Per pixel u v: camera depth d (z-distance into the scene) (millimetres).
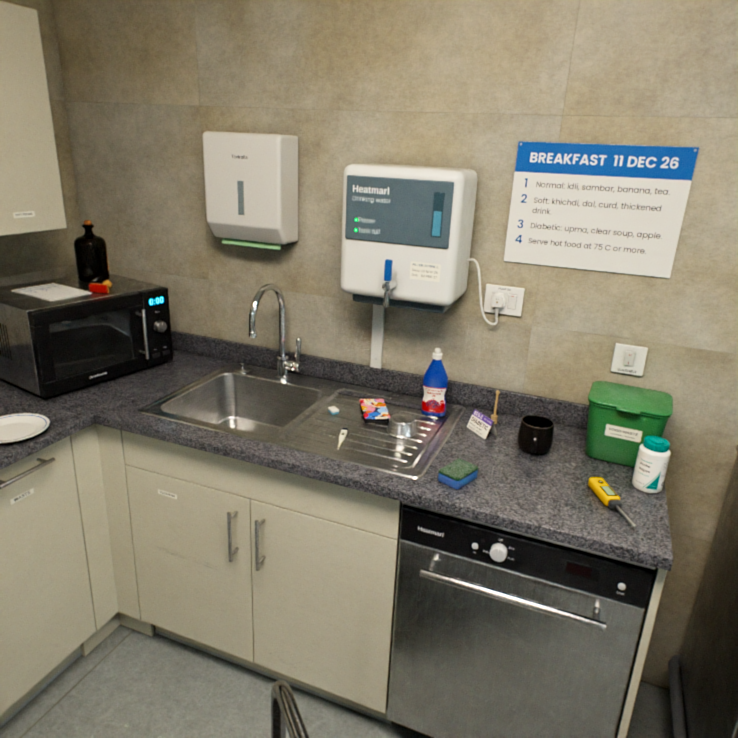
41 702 1938
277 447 1691
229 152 1944
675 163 1605
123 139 2238
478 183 1812
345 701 1959
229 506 1799
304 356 2207
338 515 1655
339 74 1869
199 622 2012
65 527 1864
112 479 1958
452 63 1739
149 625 2190
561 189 1726
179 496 1866
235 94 2018
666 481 1874
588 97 1639
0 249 2141
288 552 1767
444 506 1472
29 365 1902
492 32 1678
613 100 1619
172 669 2072
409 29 1755
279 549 1776
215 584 1926
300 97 1937
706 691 1580
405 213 1700
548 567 1444
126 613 2145
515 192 1775
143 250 2360
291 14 1869
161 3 2019
